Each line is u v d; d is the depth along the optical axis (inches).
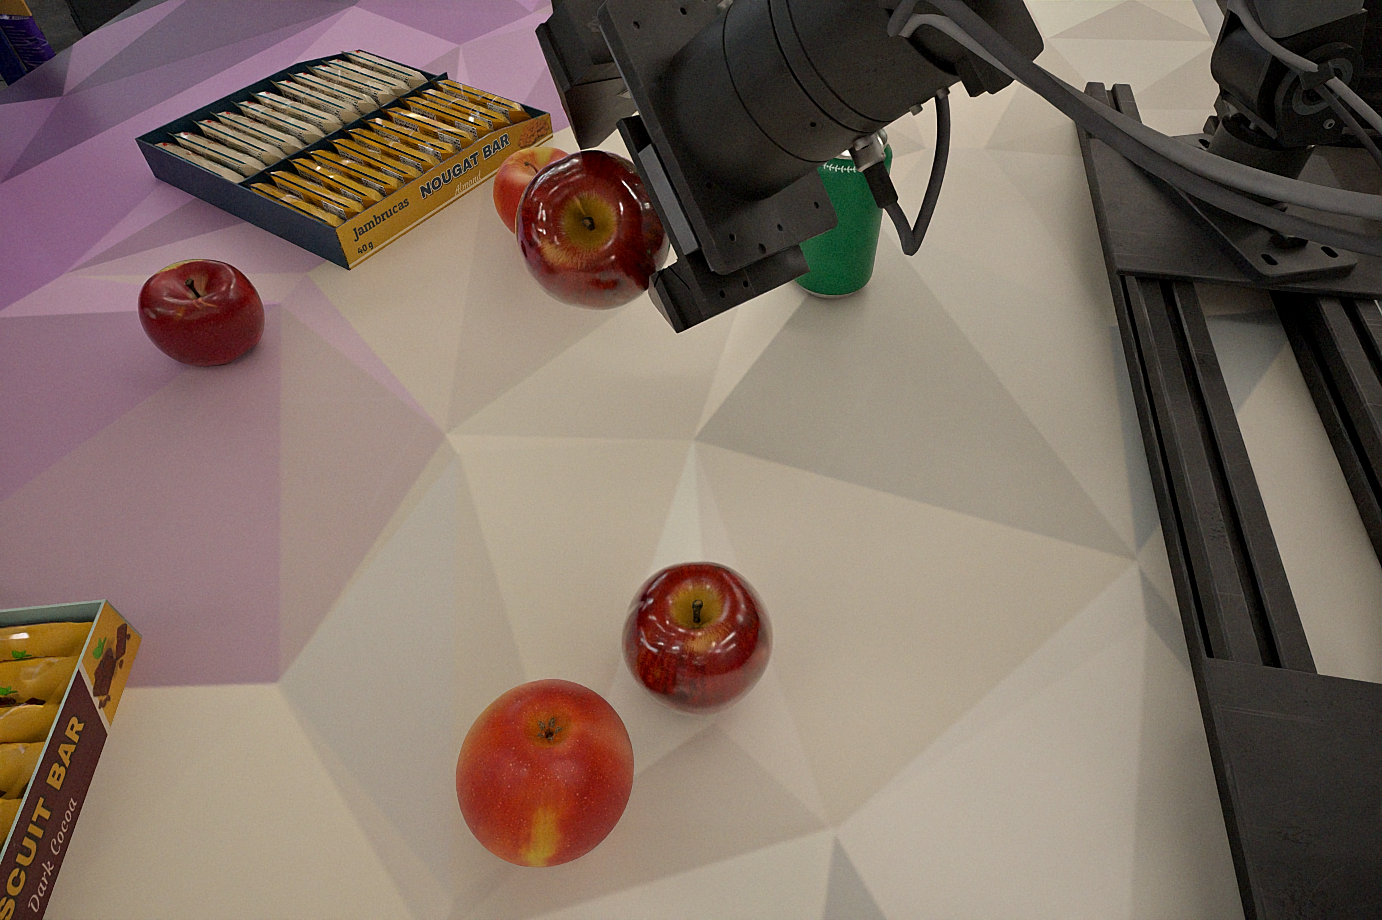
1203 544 18.27
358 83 33.47
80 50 39.17
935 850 15.73
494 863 15.69
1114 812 16.14
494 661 18.40
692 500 21.26
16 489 21.79
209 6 42.37
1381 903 13.40
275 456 22.42
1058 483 21.46
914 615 19.01
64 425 23.28
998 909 15.07
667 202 12.25
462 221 29.55
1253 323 25.42
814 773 16.71
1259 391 23.53
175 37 39.98
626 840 15.92
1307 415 22.90
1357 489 20.81
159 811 16.39
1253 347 24.72
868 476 21.70
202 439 22.86
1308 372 23.57
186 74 37.39
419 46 38.97
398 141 31.12
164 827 16.19
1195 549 18.53
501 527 20.78
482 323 25.90
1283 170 23.90
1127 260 24.53
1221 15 40.33
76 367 24.83
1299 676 15.95
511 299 26.65
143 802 16.51
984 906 15.10
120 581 19.89
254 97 33.56
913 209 29.66
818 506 21.08
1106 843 15.77
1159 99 34.69
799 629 18.82
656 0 12.16
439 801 16.44
